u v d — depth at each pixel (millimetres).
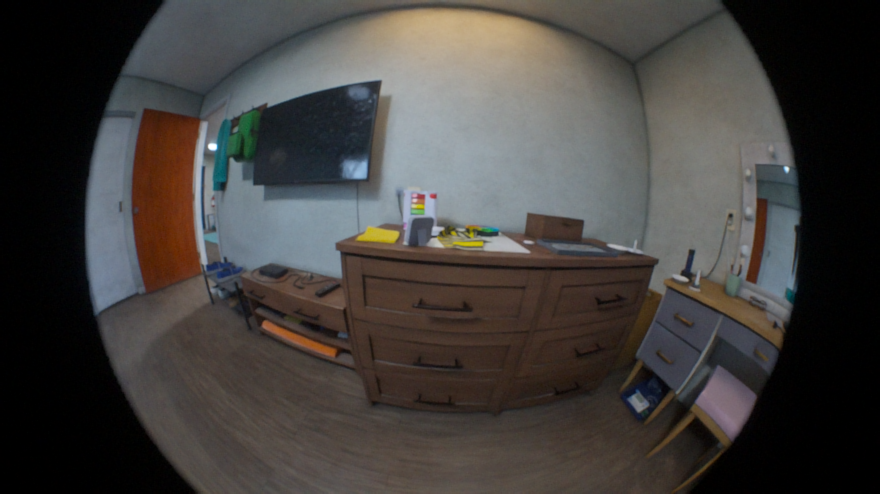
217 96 820
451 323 537
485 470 349
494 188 933
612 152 863
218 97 823
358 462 337
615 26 477
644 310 635
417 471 346
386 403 627
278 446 255
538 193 928
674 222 654
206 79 603
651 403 357
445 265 511
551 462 322
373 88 761
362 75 847
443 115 883
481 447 462
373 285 535
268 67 807
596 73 774
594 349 563
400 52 819
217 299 932
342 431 460
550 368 568
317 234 1000
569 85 812
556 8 571
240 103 854
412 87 860
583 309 532
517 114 866
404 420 591
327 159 822
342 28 772
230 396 324
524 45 781
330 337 835
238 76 799
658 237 792
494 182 929
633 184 884
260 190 969
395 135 906
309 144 810
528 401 605
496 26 762
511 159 907
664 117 608
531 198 934
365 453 386
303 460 253
